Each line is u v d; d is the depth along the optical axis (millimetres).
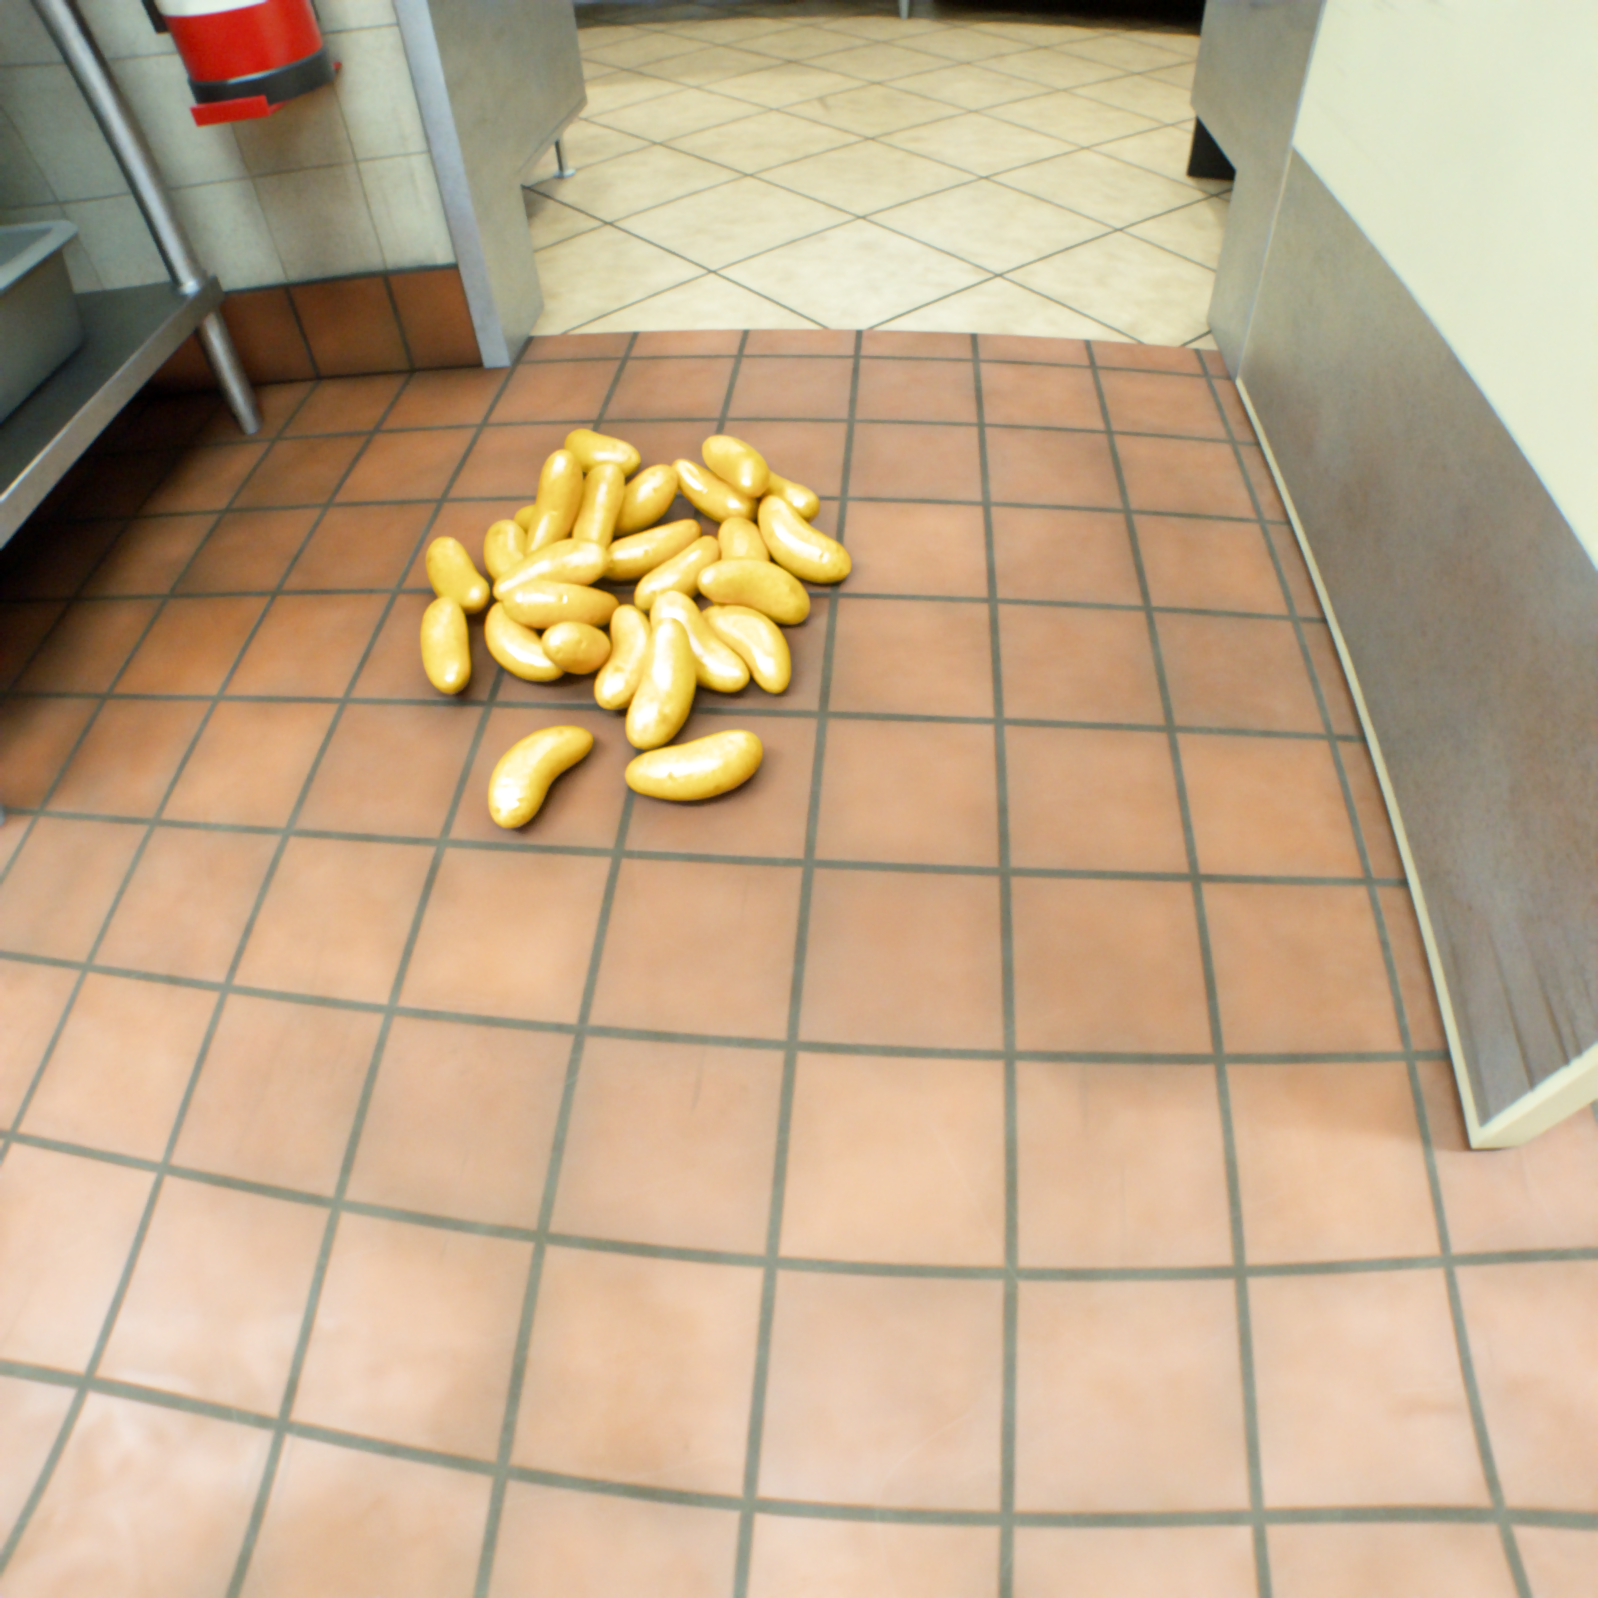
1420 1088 663
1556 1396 529
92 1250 610
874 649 943
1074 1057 697
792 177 1688
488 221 1163
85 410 910
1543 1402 527
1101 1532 506
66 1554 501
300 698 933
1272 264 1043
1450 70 642
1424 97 680
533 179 1761
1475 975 640
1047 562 1012
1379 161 764
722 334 1318
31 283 903
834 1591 494
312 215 1127
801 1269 615
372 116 1028
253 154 1060
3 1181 639
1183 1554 495
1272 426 1076
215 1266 608
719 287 1410
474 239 1146
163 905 791
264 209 1118
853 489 1093
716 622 918
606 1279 612
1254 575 997
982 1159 656
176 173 1076
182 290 1061
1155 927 757
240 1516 513
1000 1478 530
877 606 978
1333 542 917
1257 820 814
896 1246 622
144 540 1114
